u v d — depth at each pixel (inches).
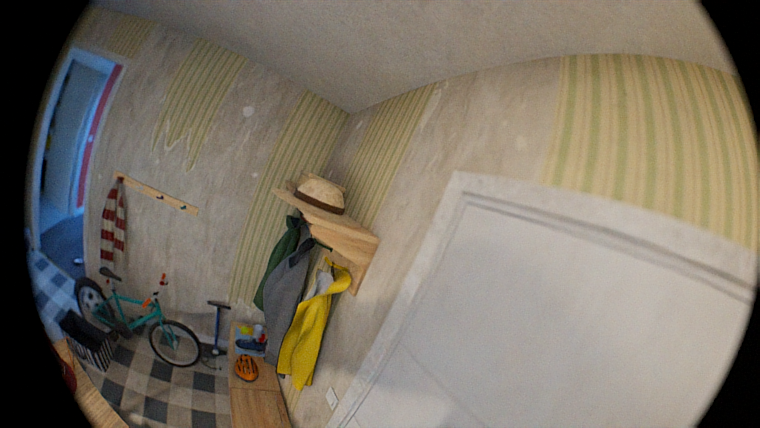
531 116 17.31
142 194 34.15
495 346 13.39
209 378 39.20
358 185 41.20
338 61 36.81
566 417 6.72
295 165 61.06
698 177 4.06
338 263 35.17
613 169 10.33
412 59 29.32
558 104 15.10
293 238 55.32
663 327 4.51
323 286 31.94
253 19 25.60
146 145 32.16
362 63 35.21
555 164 14.44
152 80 27.25
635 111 8.80
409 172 29.78
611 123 10.71
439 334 17.55
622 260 8.55
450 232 20.99
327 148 65.28
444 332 17.26
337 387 25.08
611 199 10.15
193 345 46.16
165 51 26.40
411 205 27.03
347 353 26.29
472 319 15.83
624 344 6.39
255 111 50.01
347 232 26.27
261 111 51.00
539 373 9.97
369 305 26.47
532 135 16.81
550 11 11.02
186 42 29.78
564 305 10.83
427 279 21.09
